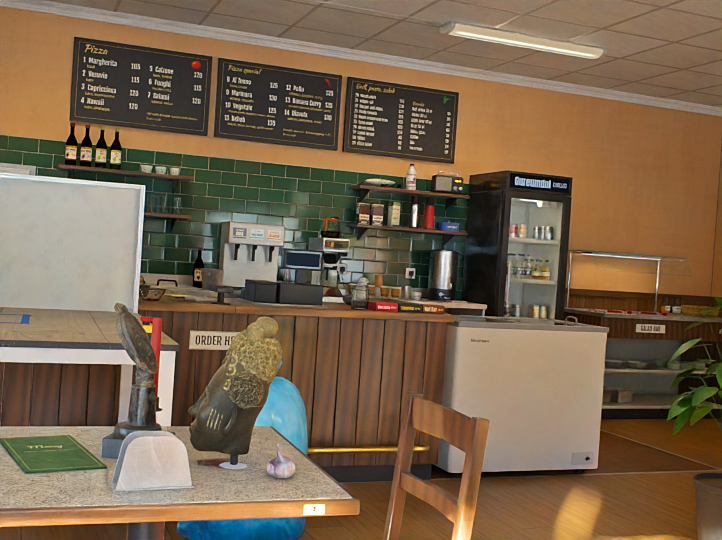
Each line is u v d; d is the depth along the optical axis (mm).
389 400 4769
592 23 5862
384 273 7258
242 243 6484
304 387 4592
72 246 3973
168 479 1659
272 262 6704
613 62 6897
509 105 7622
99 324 3370
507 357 5048
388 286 6906
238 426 1808
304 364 4588
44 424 4138
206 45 6666
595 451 5291
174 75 6549
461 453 4965
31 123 6244
